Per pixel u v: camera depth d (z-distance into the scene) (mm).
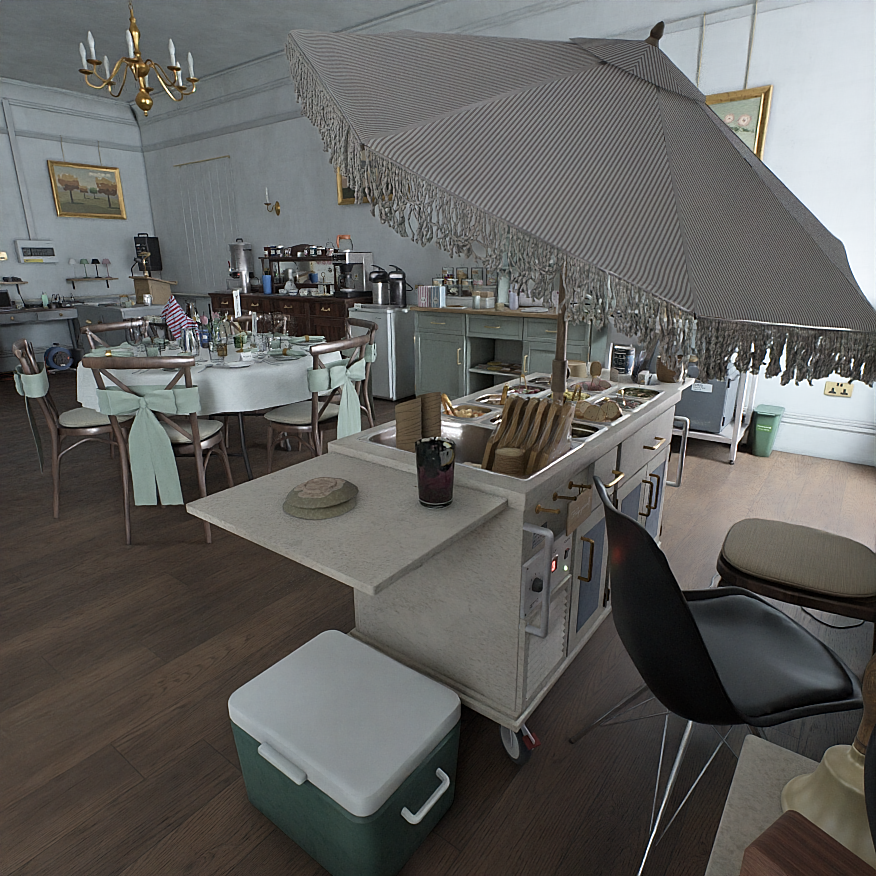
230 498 1246
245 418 4826
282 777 1246
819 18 3271
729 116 3620
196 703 1726
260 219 6568
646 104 1201
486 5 4342
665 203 1038
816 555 1565
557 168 1038
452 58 1256
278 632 2052
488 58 1260
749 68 3520
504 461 1345
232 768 1504
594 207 1001
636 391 2161
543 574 1392
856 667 1850
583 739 1584
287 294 5879
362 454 1481
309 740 1216
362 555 1001
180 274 7827
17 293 6821
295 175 6065
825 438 3725
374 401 5359
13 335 6862
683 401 3756
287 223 6316
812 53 3326
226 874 1245
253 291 6769
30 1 4422
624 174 1064
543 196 992
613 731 1610
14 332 6865
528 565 1311
